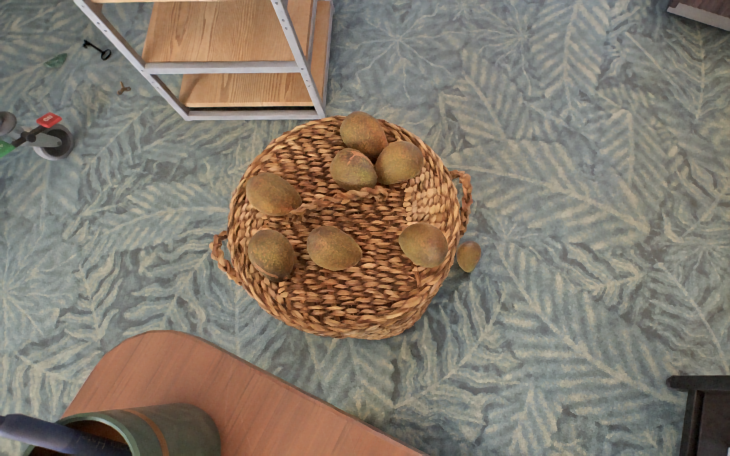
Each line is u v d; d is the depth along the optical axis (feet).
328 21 4.875
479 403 3.831
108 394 1.083
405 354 3.973
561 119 4.623
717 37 4.859
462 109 4.697
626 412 3.772
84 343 4.097
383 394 3.879
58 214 4.492
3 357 4.083
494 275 4.159
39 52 5.103
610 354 3.915
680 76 4.728
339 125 2.708
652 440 3.701
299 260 2.466
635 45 4.863
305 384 3.925
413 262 2.438
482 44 4.934
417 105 4.730
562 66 4.814
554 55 4.859
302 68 3.951
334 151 2.668
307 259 2.485
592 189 4.381
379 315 2.371
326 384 3.919
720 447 3.227
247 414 1.059
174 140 4.701
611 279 4.111
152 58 3.992
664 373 3.854
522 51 4.889
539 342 3.965
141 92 4.895
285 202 2.385
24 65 5.056
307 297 2.406
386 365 3.950
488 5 5.090
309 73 4.029
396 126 2.679
